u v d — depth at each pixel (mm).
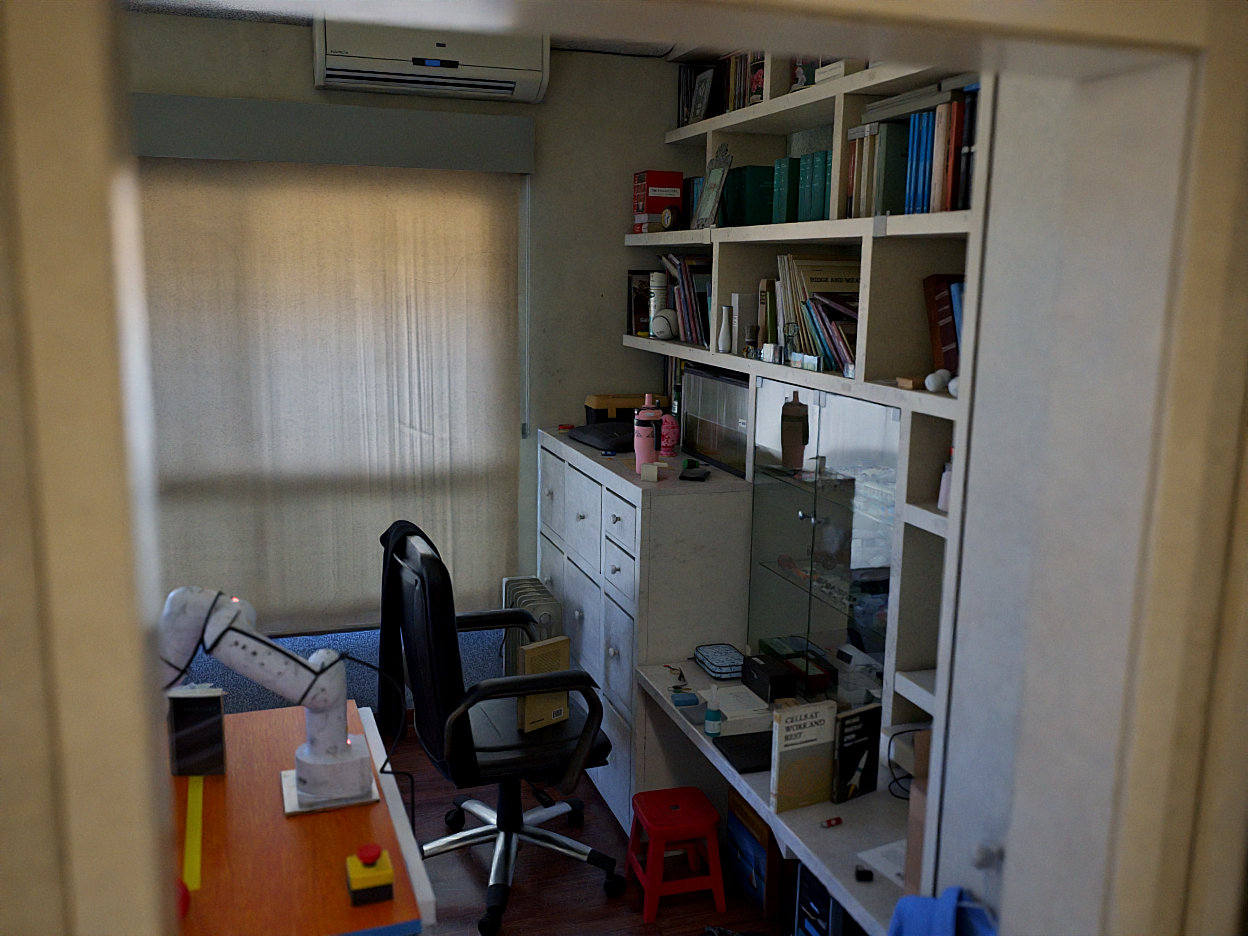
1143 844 1133
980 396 1577
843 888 2089
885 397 2536
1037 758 1237
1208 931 1170
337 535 4078
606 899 3152
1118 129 1084
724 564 3271
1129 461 1088
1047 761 1221
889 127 2788
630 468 3447
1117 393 1099
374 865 1792
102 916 799
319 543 4061
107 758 781
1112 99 1090
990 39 939
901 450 2481
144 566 822
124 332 758
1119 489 1102
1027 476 1487
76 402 734
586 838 3487
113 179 733
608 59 4124
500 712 3271
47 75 695
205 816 2047
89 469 743
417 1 839
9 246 717
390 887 1783
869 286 2585
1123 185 1081
